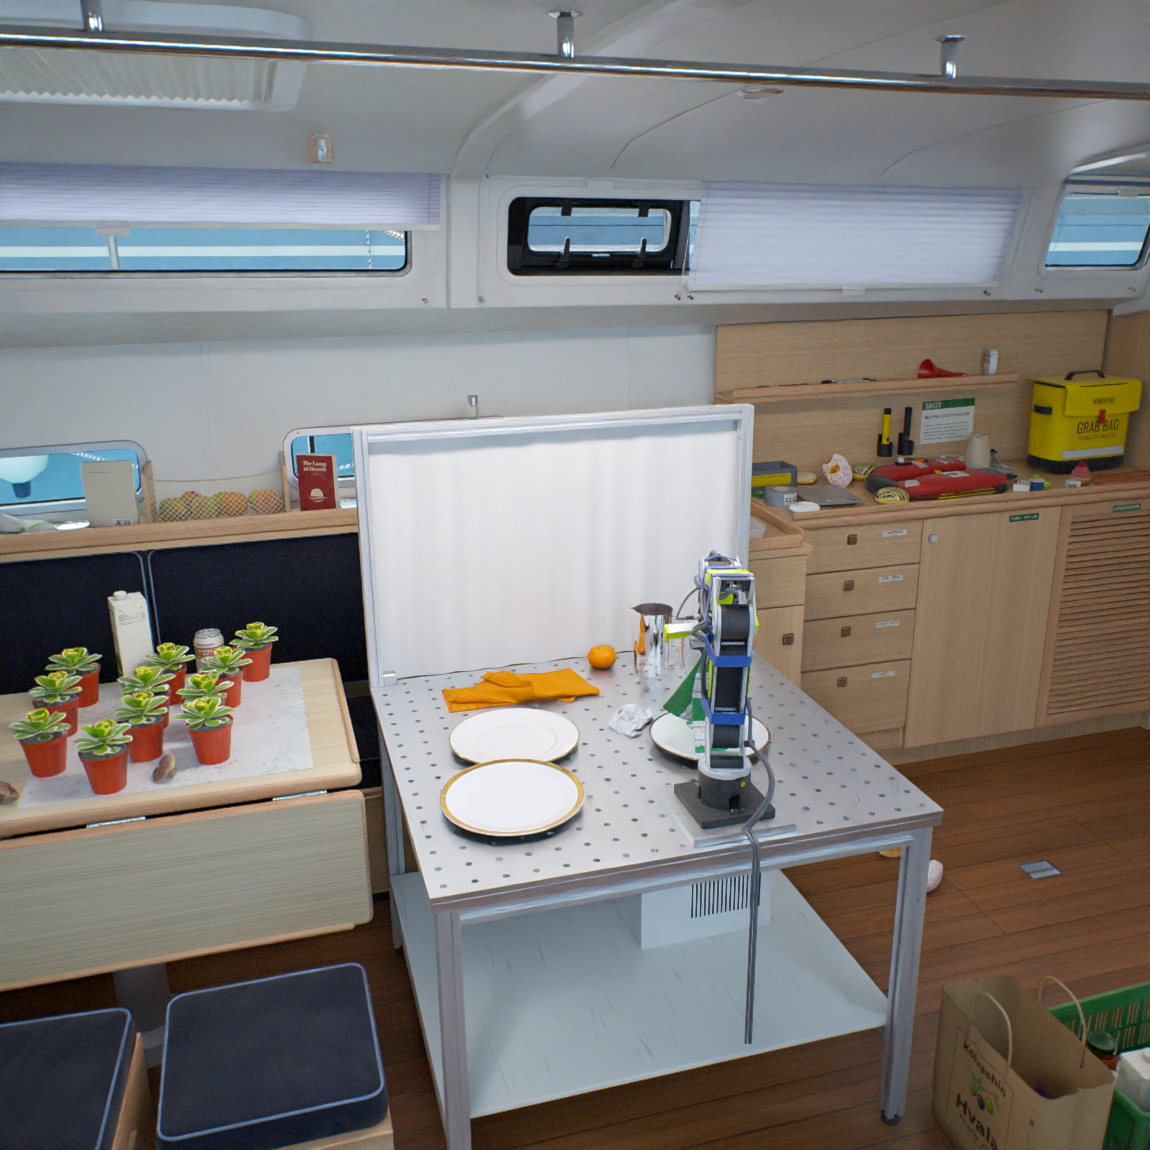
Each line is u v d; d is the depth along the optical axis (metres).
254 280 2.729
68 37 1.285
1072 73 1.928
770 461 3.760
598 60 1.457
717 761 1.974
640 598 2.750
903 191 3.195
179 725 2.370
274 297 2.774
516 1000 2.290
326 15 1.464
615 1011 2.255
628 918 2.515
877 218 3.215
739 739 1.980
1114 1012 2.374
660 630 2.591
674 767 2.205
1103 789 3.554
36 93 1.949
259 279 2.733
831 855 2.010
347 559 3.138
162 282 2.659
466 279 2.892
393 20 1.494
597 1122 2.278
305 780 2.140
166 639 3.067
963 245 3.370
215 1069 1.827
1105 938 2.832
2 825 1.999
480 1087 2.063
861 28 1.526
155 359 3.194
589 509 2.646
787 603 3.061
